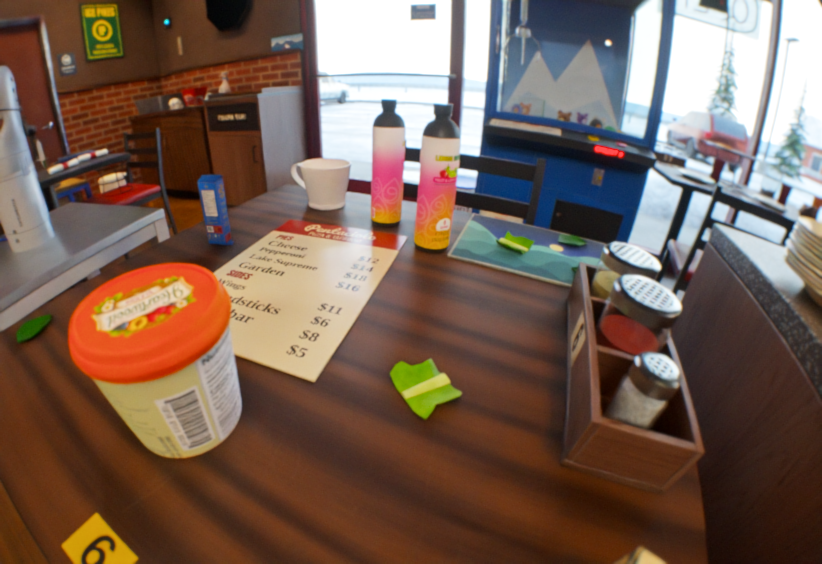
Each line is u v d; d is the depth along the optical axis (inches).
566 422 9.46
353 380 12.10
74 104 106.82
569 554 6.34
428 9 77.13
